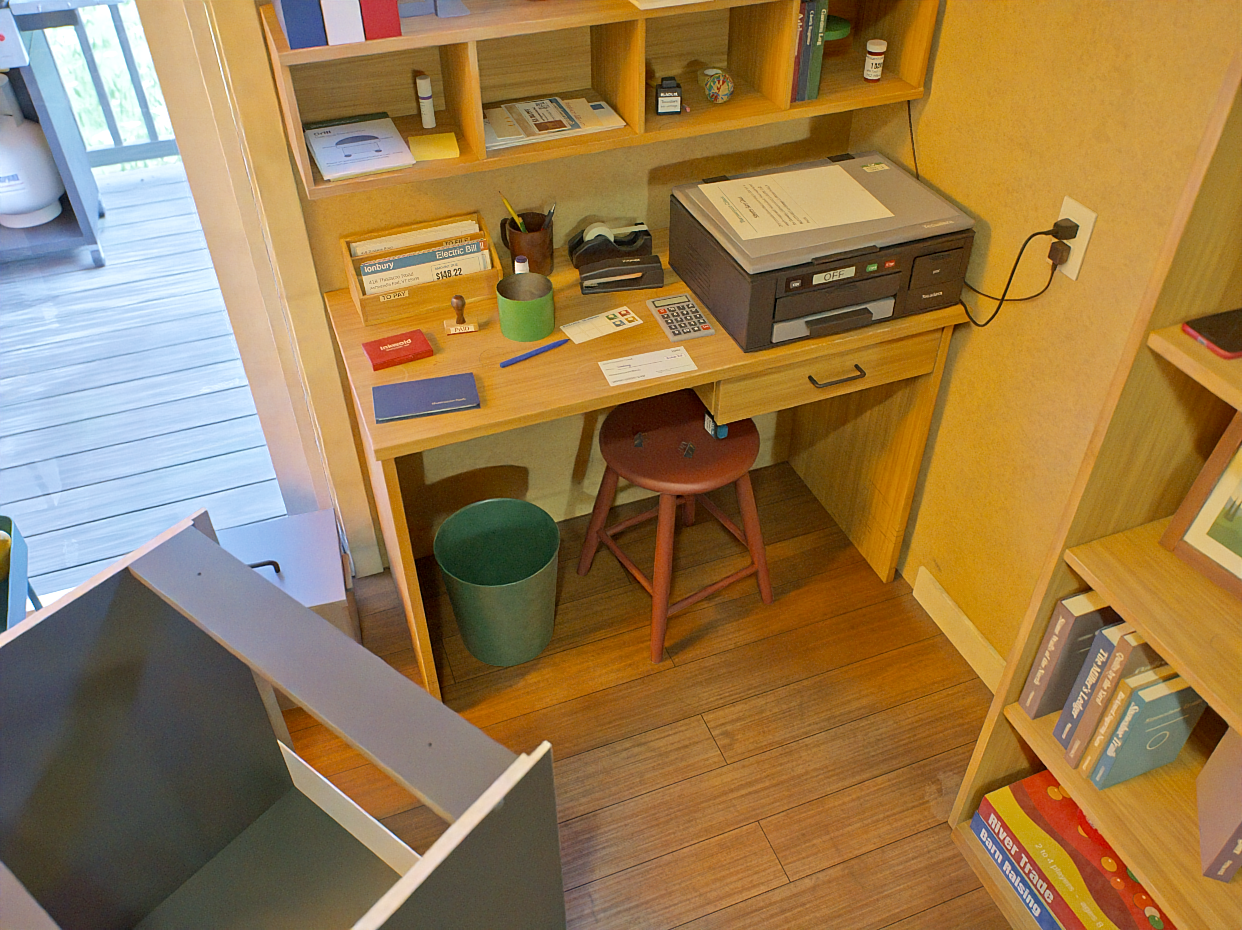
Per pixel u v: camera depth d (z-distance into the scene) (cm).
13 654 118.0
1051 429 175.4
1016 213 170.8
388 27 144.4
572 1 157.6
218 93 165.1
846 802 190.9
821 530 246.6
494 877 107.2
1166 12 134.9
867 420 222.8
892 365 189.9
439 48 169.8
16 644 117.8
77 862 138.7
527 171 191.1
